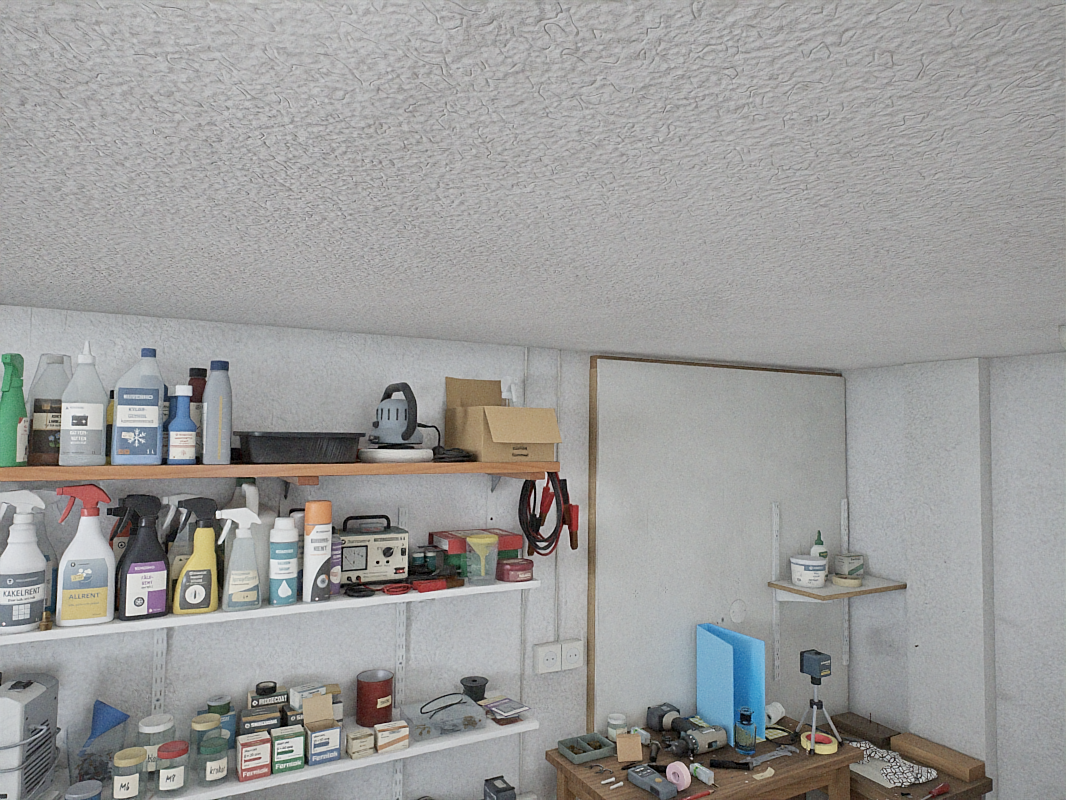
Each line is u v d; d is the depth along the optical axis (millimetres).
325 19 478
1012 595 2354
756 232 966
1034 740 2282
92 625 1450
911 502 2601
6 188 827
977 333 1868
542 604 2271
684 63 529
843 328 1811
